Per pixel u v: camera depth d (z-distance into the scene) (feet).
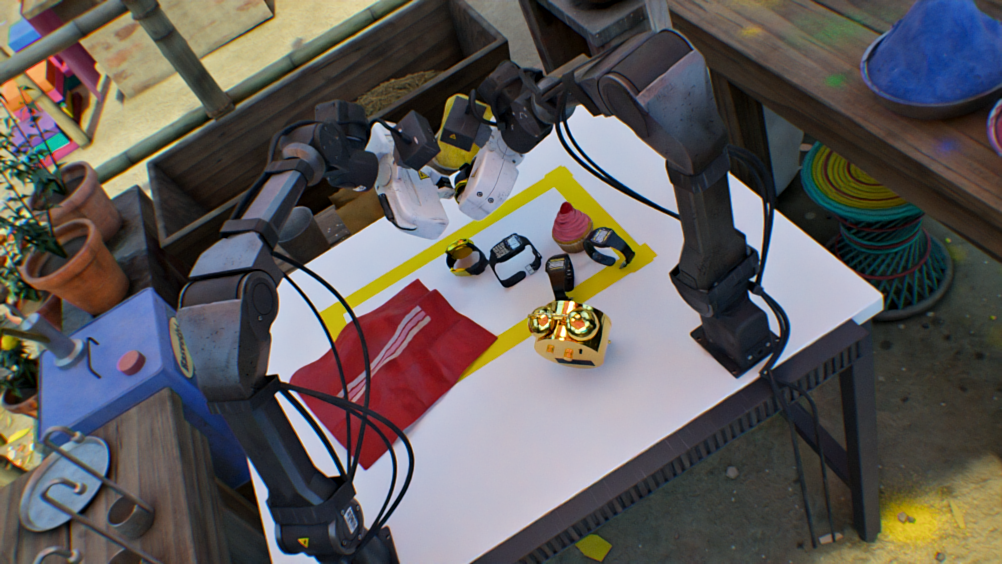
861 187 5.384
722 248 2.925
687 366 3.410
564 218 3.942
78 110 13.783
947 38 3.531
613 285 3.841
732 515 5.461
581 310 3.333
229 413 2.671
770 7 4.745
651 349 3.530
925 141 3.693
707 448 3.260
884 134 3.807
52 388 4.578
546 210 4.346
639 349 3.552
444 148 5.705
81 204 6.950
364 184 3.571
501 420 3.569
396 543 3.358
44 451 6.874
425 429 3.686
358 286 4.491
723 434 3.247
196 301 2.668
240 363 2.612
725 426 3.191
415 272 4.398
